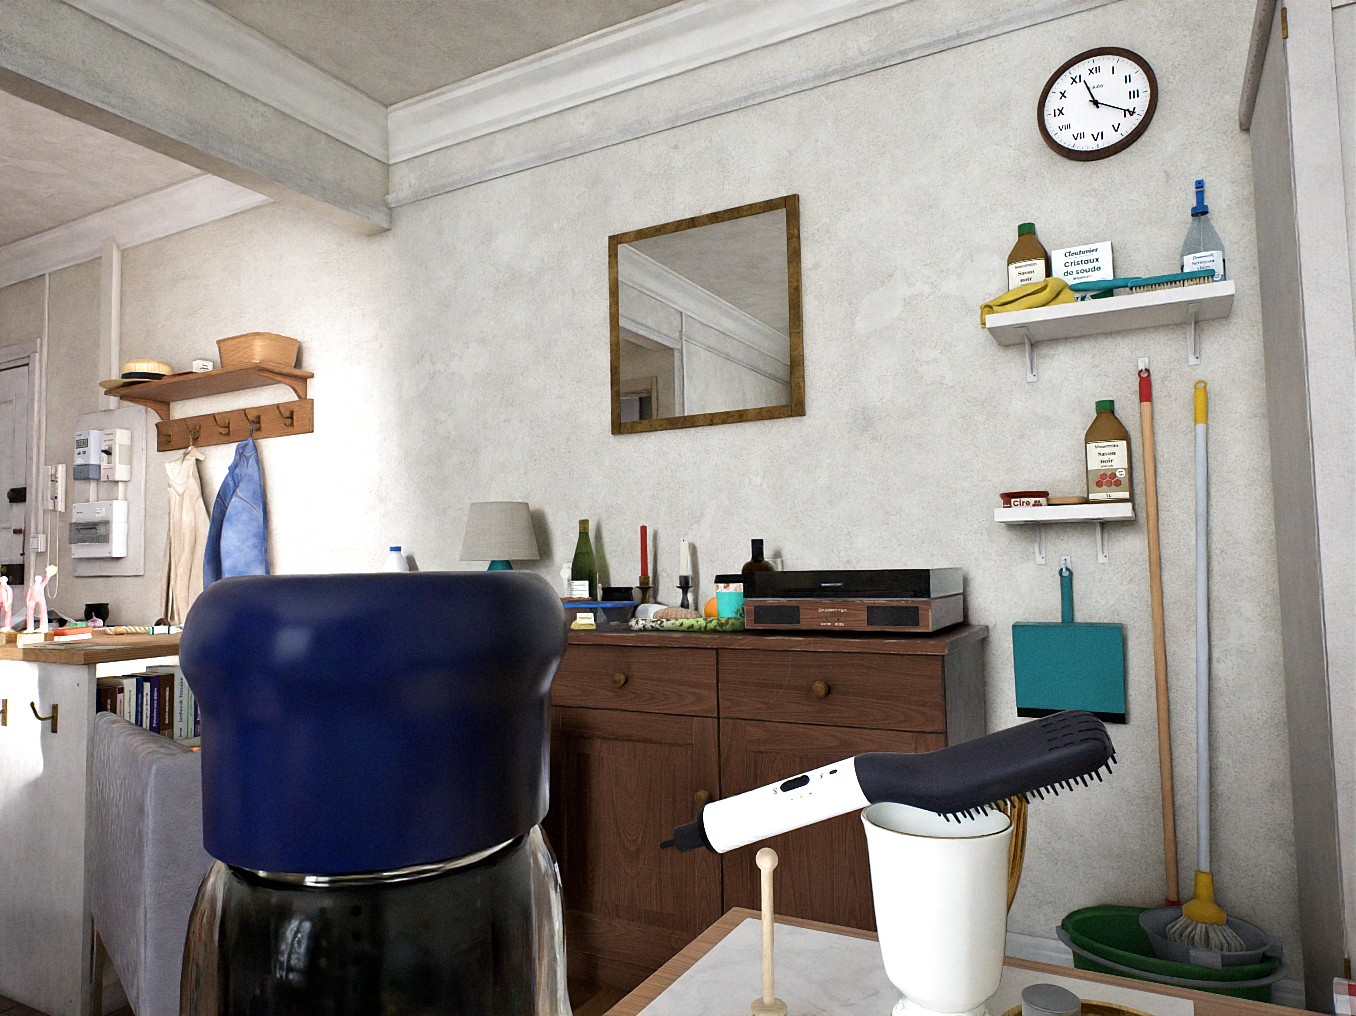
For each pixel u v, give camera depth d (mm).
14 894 2186
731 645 1987
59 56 2280
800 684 1927
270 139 2822
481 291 3022
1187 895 1966
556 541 2825
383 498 3196
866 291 2379
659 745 2093
